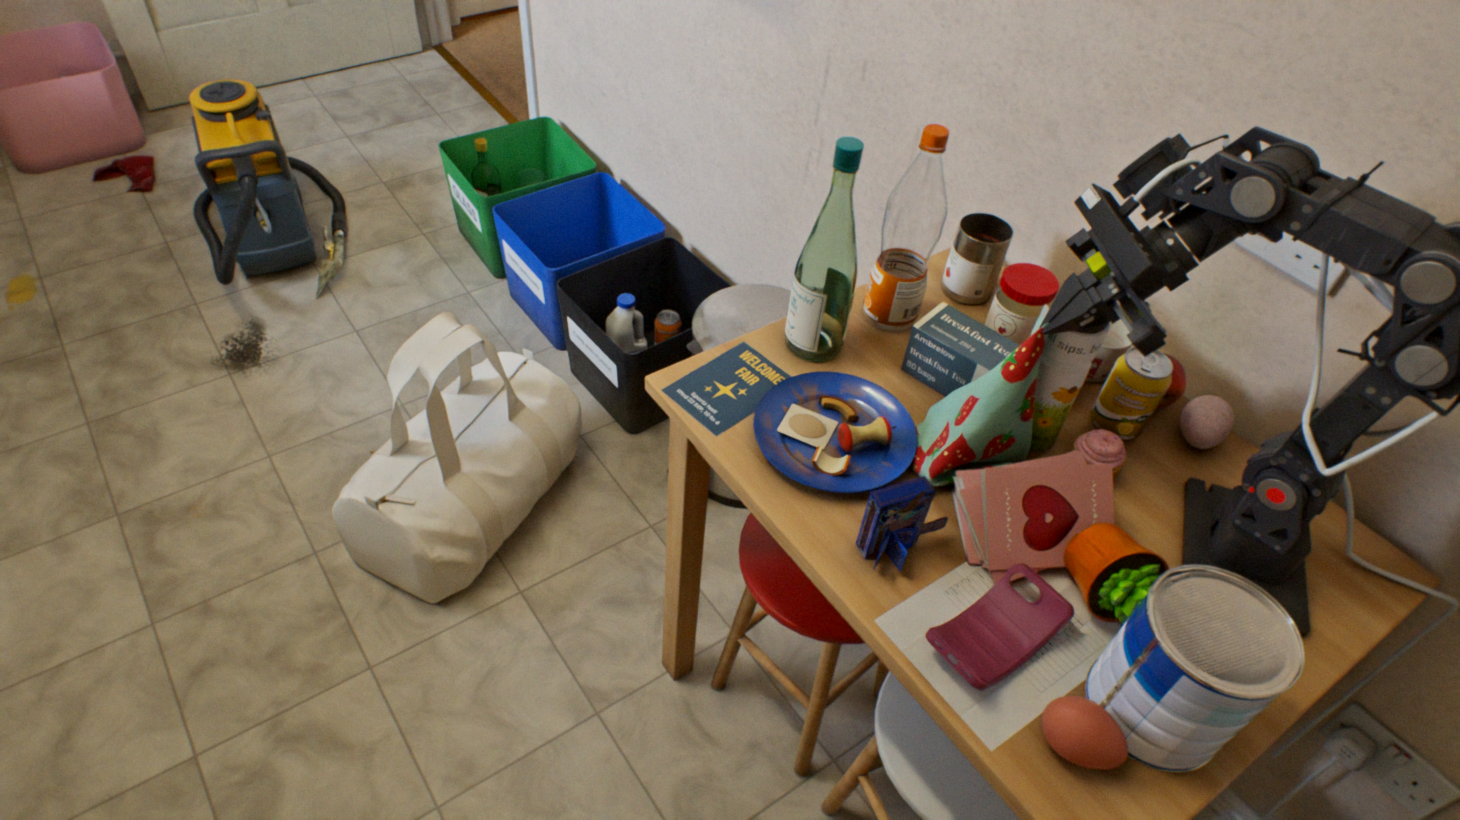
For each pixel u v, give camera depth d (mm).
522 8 2467
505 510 1772
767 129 1789
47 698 1611
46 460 1969
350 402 2135
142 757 1550
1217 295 1143
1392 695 1157
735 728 1644
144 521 1876
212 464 1987
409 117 3025
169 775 1532
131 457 1988
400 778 1550
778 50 1667
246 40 2976
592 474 2028
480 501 1715
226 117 2293
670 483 1316
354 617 1753
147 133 2869
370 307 2367
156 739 1572
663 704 1667
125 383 2136
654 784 1567
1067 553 971
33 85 2534
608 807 1536
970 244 1245
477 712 1637
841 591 969
